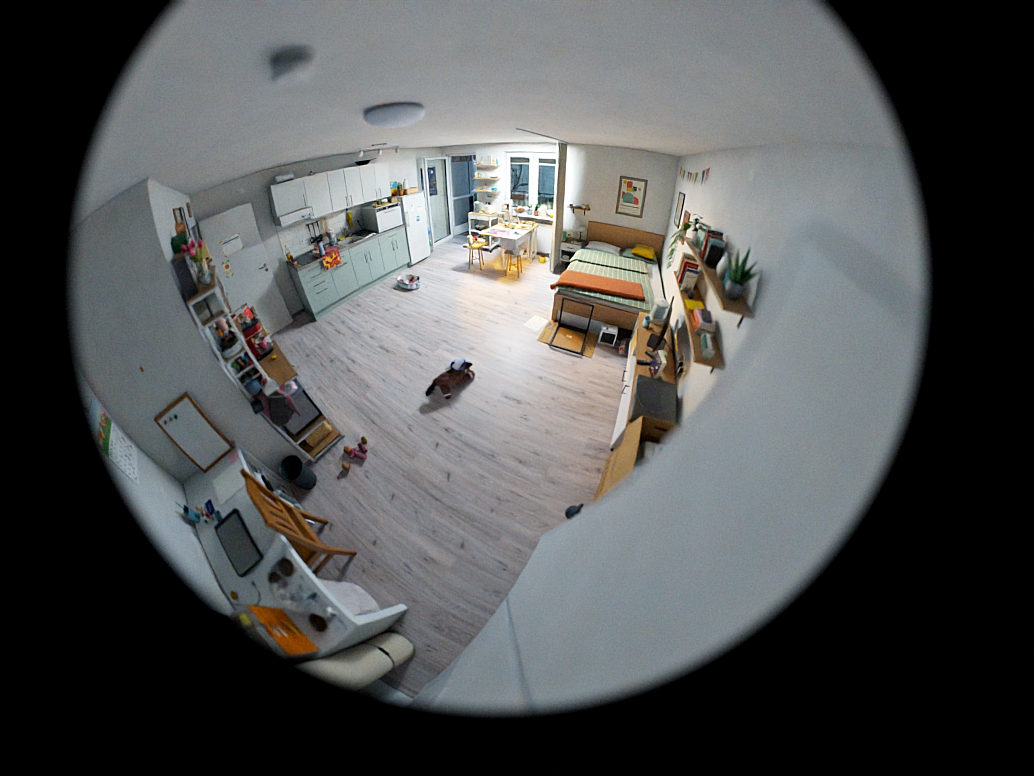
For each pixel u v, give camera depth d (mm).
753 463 95
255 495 505
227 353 842
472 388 2314
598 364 2541
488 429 1914
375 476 1443
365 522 1093
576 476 1496
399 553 939
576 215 4512
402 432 1838
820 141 281
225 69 170
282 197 2448
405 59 478
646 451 1135
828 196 309
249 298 2402
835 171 246
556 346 2770
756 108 394
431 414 2030
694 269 1717
